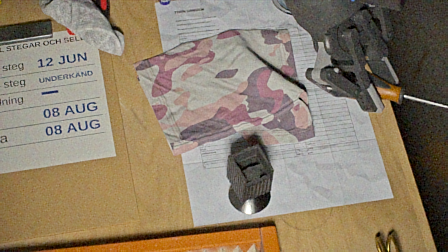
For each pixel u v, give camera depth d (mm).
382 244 1087
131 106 1210
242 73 1223
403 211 1148
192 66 1230
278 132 1194
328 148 1189
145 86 1222
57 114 1194
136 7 1296
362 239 1126
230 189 1141
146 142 1183
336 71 920
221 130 1176
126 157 1166
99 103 1205
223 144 1186
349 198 1153
